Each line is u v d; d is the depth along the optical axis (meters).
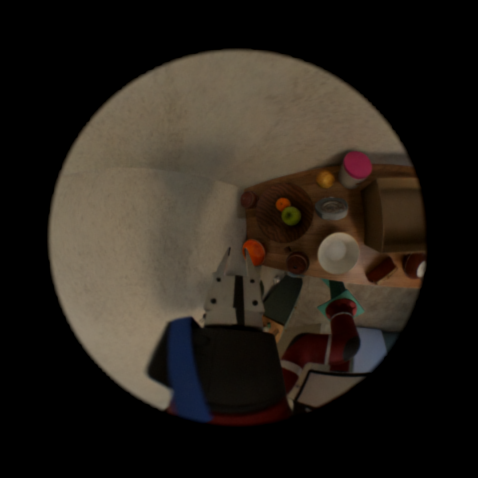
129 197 0.173
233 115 0.100
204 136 0.148
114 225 0.148
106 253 0.128
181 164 0.239
